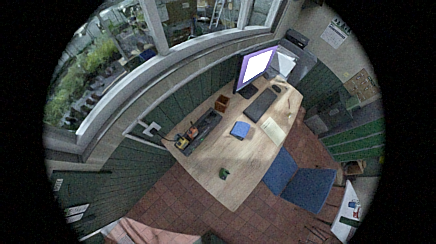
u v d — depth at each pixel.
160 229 0.927
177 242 0.877
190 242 0.893
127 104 0.277
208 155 0.593
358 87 0.521
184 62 0.350
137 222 0.916
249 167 0.577
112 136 0.281
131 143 0.401
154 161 0.739
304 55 0.770
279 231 0.941
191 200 1.111
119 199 0.575
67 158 0.132
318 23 0.464
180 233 0.935
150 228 0.912
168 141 0.610
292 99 0.783
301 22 0.621
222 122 0.666
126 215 0.925
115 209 0.596
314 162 1.306
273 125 0.675
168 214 1.021
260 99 0.719
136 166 0.553
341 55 0.512
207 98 0.732
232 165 0.579
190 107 0.640
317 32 0.569
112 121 0.254
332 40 0.483
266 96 0.737
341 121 0.872
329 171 0.467
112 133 0.274
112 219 0.638
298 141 1.427
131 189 0.675
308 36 0.710
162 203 1.067
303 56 0.790
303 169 0.752
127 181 0.551
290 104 0.759
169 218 1.002
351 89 0.639
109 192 0.415
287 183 0.799
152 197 1.080
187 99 0.550
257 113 0.678
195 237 0.928
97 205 0.340
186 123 0.654
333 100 0.907
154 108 0.395
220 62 0.505
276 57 0.817
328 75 0.867
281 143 0.634
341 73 0.665
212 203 1.110
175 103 0.491
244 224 1.012
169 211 1.037
